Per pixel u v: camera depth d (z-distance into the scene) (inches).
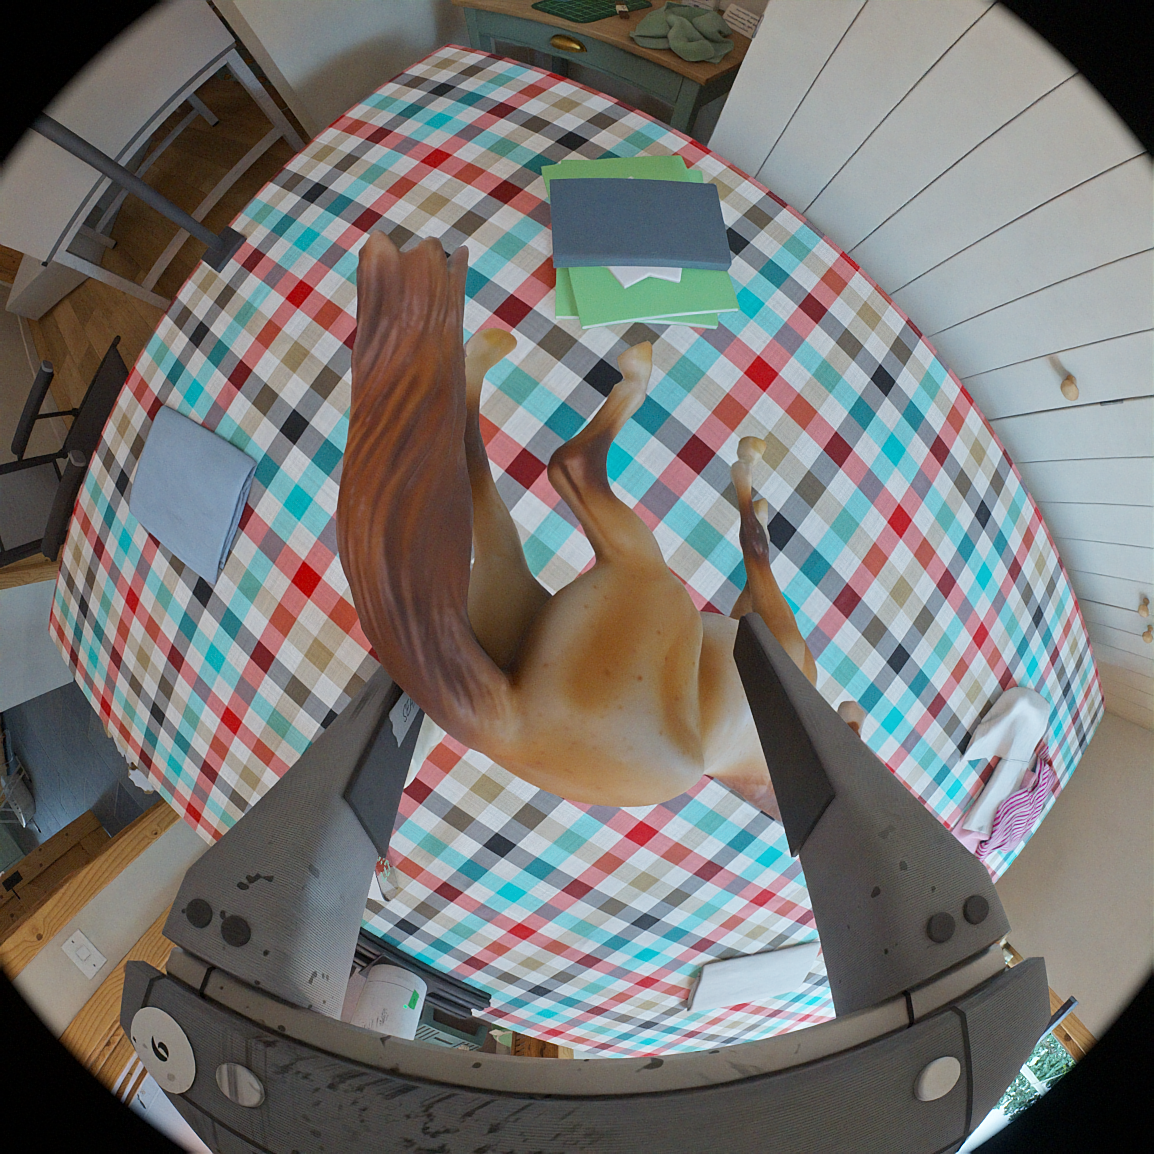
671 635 4.00
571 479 4.38
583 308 17.53
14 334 38.42
